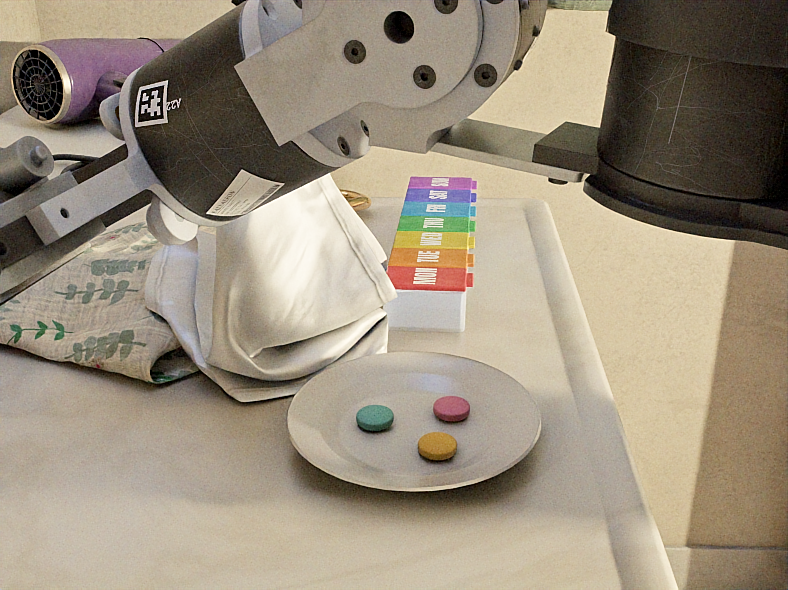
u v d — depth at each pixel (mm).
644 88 211
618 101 221
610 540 319
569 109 1115
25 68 926
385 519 330
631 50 213
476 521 329
